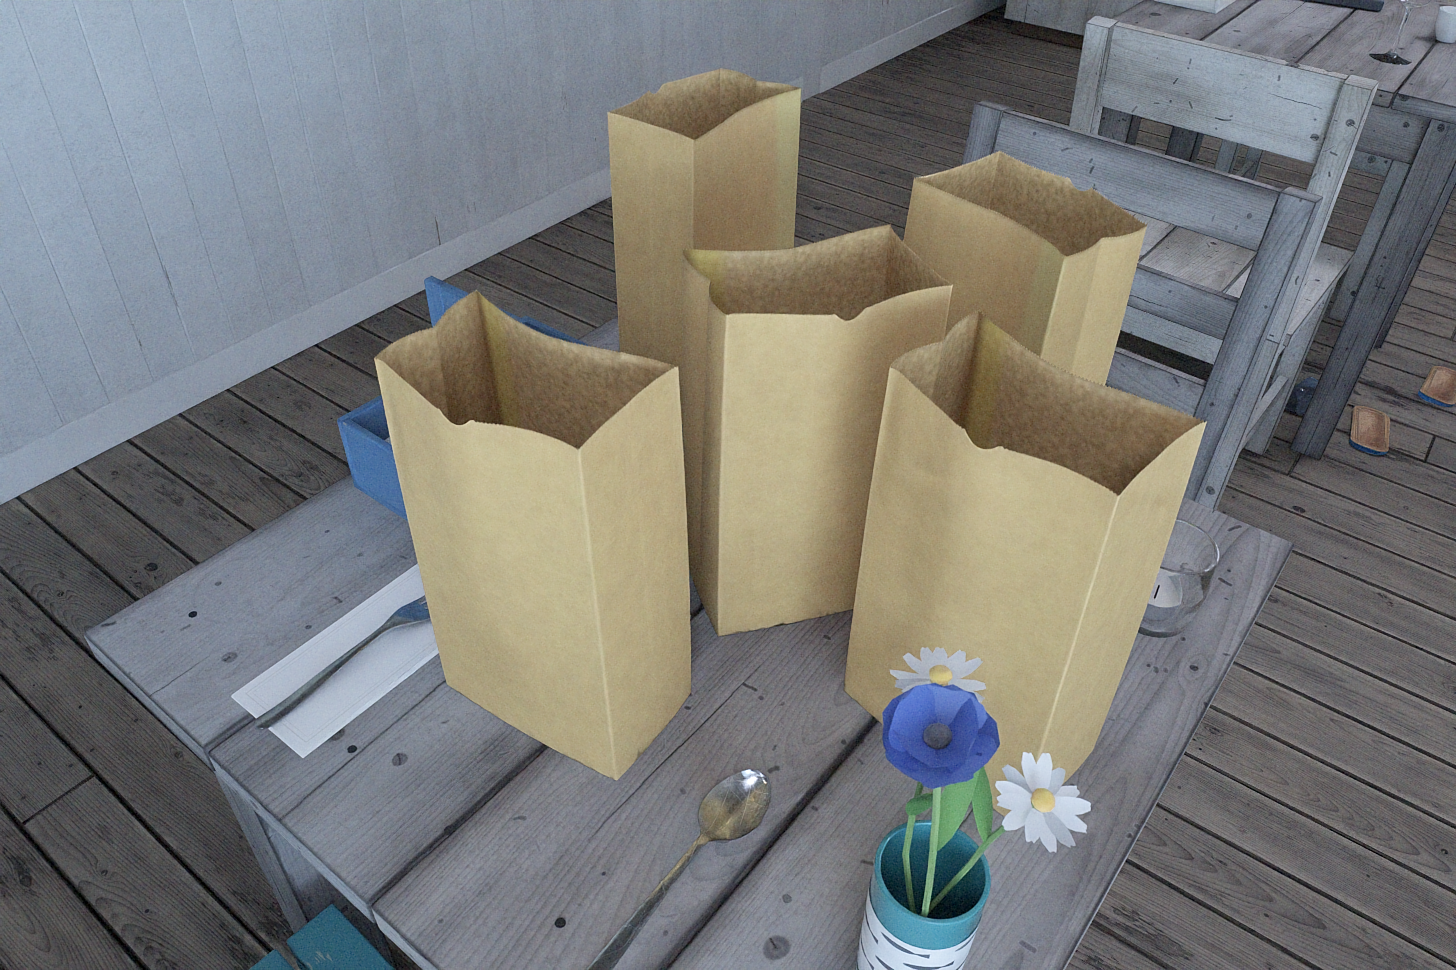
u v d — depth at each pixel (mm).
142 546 1982
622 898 651
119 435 2207
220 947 1394
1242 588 865
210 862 1489
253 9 2079
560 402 656
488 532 608
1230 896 1471
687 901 650
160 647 798
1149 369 1321
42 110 1846
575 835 684
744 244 974
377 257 2572
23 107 1820
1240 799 1593
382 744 736
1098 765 731
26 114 1828
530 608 642
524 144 2808
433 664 792
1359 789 1609
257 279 2331
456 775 718
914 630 675
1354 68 1886
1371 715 1718
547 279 2777
